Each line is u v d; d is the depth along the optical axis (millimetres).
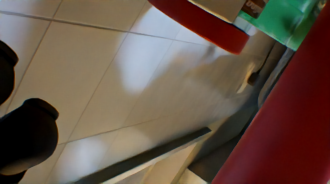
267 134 232
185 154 1402
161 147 1020
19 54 367
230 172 244
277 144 227
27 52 375
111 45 503
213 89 1091
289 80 232
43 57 401
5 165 113
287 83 232
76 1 393
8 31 337
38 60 397
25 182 517
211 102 1164
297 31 398
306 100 221
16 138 108
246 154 239
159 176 1434
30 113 111
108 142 683
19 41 357
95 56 486
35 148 110
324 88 217
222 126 1642
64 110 498
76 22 414
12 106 403
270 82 1144
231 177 242
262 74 1671
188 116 1035
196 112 1082
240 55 1126
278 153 227
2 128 111
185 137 1174
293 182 226
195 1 205
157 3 315
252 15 317
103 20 454
